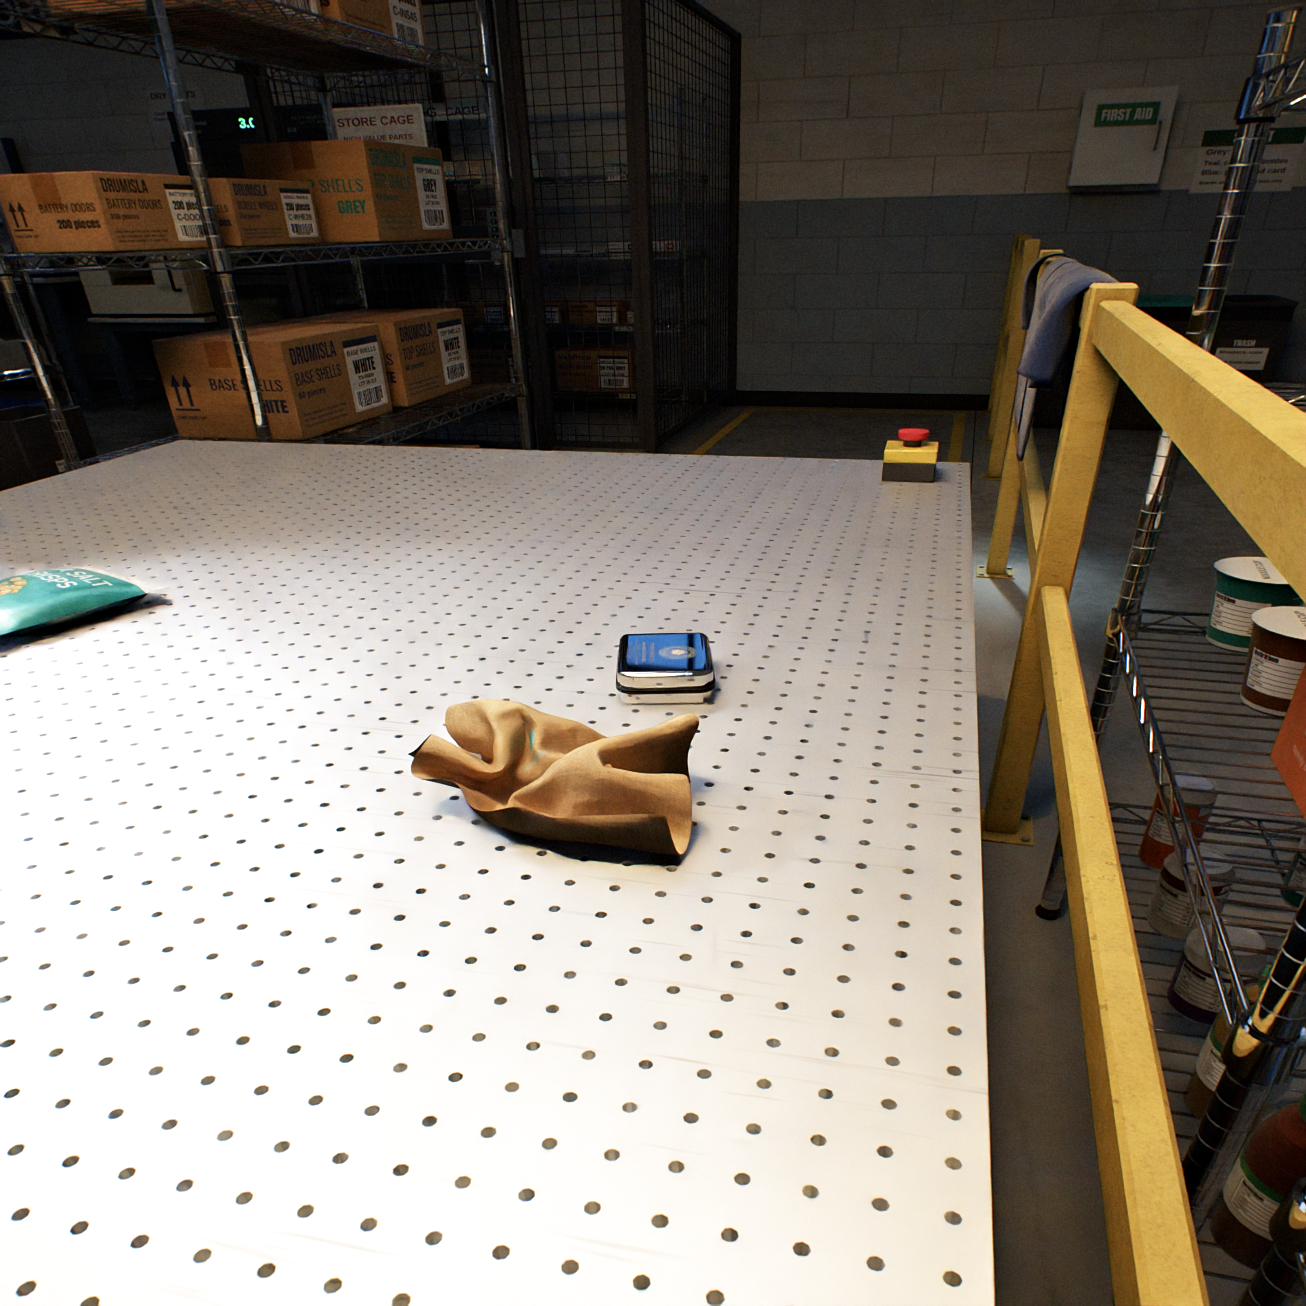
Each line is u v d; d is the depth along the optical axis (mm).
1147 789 1810
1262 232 4632
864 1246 365
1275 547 446
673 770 644
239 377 2148
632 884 568
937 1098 426
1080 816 876
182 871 589
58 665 875
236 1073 446
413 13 2385
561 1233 372
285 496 1416
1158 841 1199
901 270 5088
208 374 2161
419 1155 405
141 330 5618
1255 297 4698
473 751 684
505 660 865
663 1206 382
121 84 5522
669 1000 483
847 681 812
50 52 5520
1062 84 4510
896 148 4801
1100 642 2434
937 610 954
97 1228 378
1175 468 1098
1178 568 2927
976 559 3042
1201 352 747
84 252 1802
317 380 2215
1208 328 1014
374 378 2432
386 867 588
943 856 587
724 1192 387
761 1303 347
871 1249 364
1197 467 609
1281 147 4441
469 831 621
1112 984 685
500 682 824
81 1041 466
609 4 4762
